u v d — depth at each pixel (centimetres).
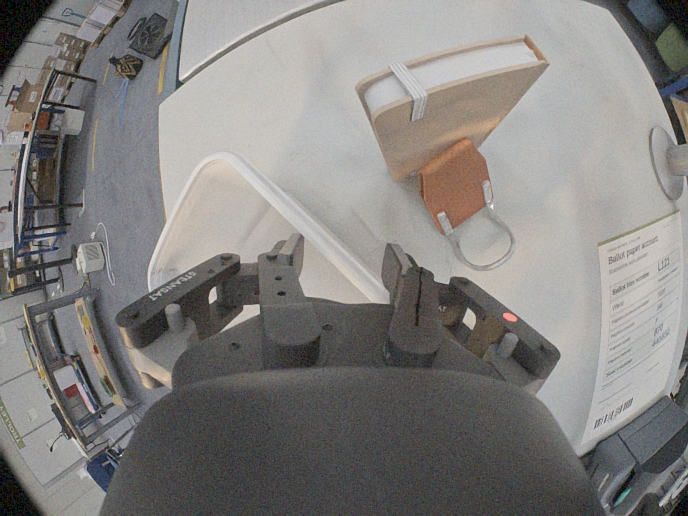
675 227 13.6
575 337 19.5
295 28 20.4
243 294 9.9
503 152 18.9
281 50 21.2
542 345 6.3
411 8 17.6
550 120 17.1
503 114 11.5
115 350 154.4
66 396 218.4
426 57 7.0
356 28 19.3
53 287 204.8
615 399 18.6
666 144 11.3
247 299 10.0
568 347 19.8
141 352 5.1
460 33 17.3
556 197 18.3
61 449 140.4
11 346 114.7
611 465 13.9
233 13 21.1
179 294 6.7
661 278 15.3
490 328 8.1
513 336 6.9
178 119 25.0
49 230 139.3
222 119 23.7
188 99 24.4
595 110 15.2
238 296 9.8
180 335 6.1
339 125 21.5
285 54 21.2
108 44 119.4
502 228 20.0
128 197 121.5
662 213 14.3
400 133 10.2
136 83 110.6
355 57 20.0
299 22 20.2
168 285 7.0
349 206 22.5
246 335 5.9
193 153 25.1
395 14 18.1
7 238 72.9
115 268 134.6
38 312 95.1
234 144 23.8
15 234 81.0
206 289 7.9
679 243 13.5
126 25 109.8
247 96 22.8
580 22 12.1
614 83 13.3
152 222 117.9
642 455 10.5
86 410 254.0
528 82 7.6
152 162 112.9
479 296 9.4
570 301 19.3
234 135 23.7
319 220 22.9
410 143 12.1
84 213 142.5
